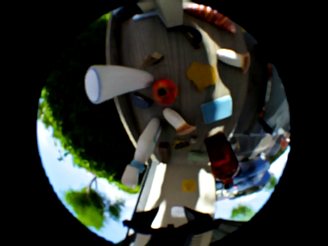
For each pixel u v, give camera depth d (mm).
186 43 90
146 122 272
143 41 96
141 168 128
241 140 1107
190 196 345
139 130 308
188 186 420
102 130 693
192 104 194
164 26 56
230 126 200
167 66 143
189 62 125
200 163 398
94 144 614
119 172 960
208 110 168
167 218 208
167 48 109
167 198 356
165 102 152
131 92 205
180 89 176
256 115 609
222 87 138
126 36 76
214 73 117
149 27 59
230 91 134
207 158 350
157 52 120
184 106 204
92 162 521
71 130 313
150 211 67
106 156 758
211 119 181
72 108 299
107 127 811
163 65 142
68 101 242
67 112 251
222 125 208
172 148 341
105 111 771
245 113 746
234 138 1135
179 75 153
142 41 96
